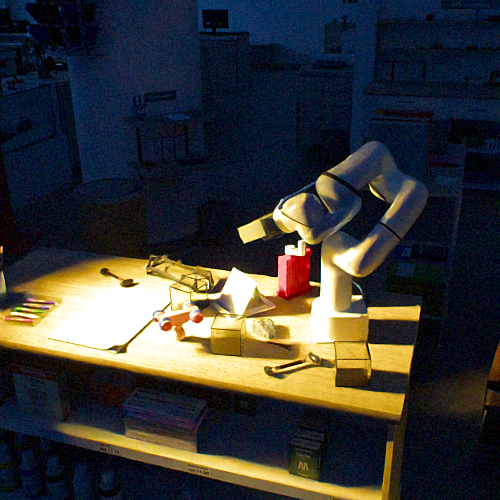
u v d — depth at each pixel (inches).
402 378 58.06
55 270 80.45
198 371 59.48
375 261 57.90
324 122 268.45
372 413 54.09
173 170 156.30
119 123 160.51
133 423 65.73
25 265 81.97
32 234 190.70
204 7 529.19
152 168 154.94
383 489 57.65
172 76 160.04
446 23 215.40
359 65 237.21
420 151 119.99
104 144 163.93
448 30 222.62
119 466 78.34
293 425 68.33
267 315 69.14
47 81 227.76
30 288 75.85
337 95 262.32
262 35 523.03
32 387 68.69
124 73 155.43
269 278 77.59
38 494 73.45
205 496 73.65
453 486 95.62
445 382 119.98
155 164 159.23
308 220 57.41
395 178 59.40
